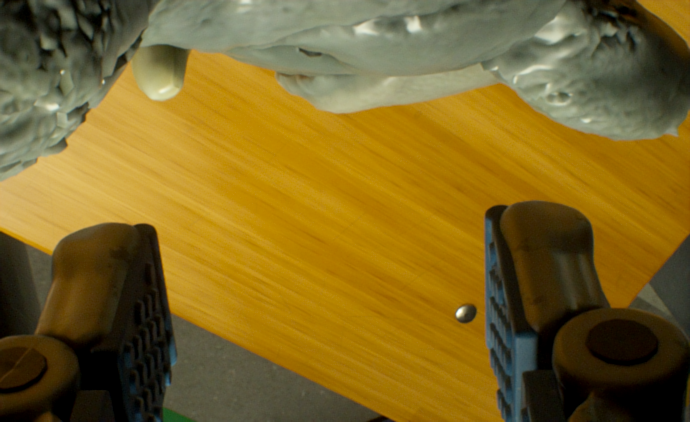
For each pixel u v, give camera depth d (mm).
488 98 555
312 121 537
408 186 564
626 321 157
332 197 556
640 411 151
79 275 175
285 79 370
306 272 569
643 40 333
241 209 546
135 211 533
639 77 334
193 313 563
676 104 348
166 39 287
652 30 341
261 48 302
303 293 574
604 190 593
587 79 322
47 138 228
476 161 567
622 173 591
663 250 618
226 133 529
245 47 307
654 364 151
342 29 287
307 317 580
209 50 297
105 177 523
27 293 680
